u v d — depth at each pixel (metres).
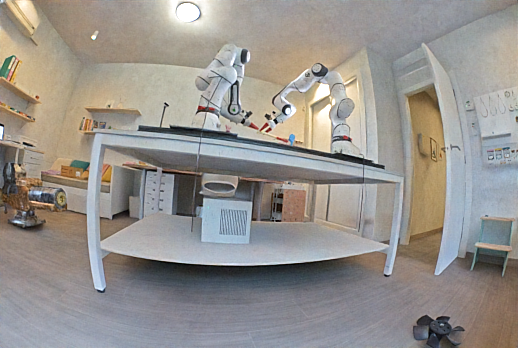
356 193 2.228
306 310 0.772
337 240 1.376
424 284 0.851
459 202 1.099
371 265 1.354
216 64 0.893
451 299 0.571
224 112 1.362
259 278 1.130
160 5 1.473
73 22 1.109
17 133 0.972
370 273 1.190
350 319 0.663
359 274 1.192
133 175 2.585
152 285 0.798
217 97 0.854
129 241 0.805
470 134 1.169
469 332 0.267
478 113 1.026
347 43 2.097
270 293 0.941
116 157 2.556
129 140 0.653
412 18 1.244
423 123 2.408
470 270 0.803
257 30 2.104
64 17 0.912
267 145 0.839
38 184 0.829
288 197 2.888
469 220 1.126
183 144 0.727
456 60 1.163
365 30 1.751
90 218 0.576
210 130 0.743
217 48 2.513
